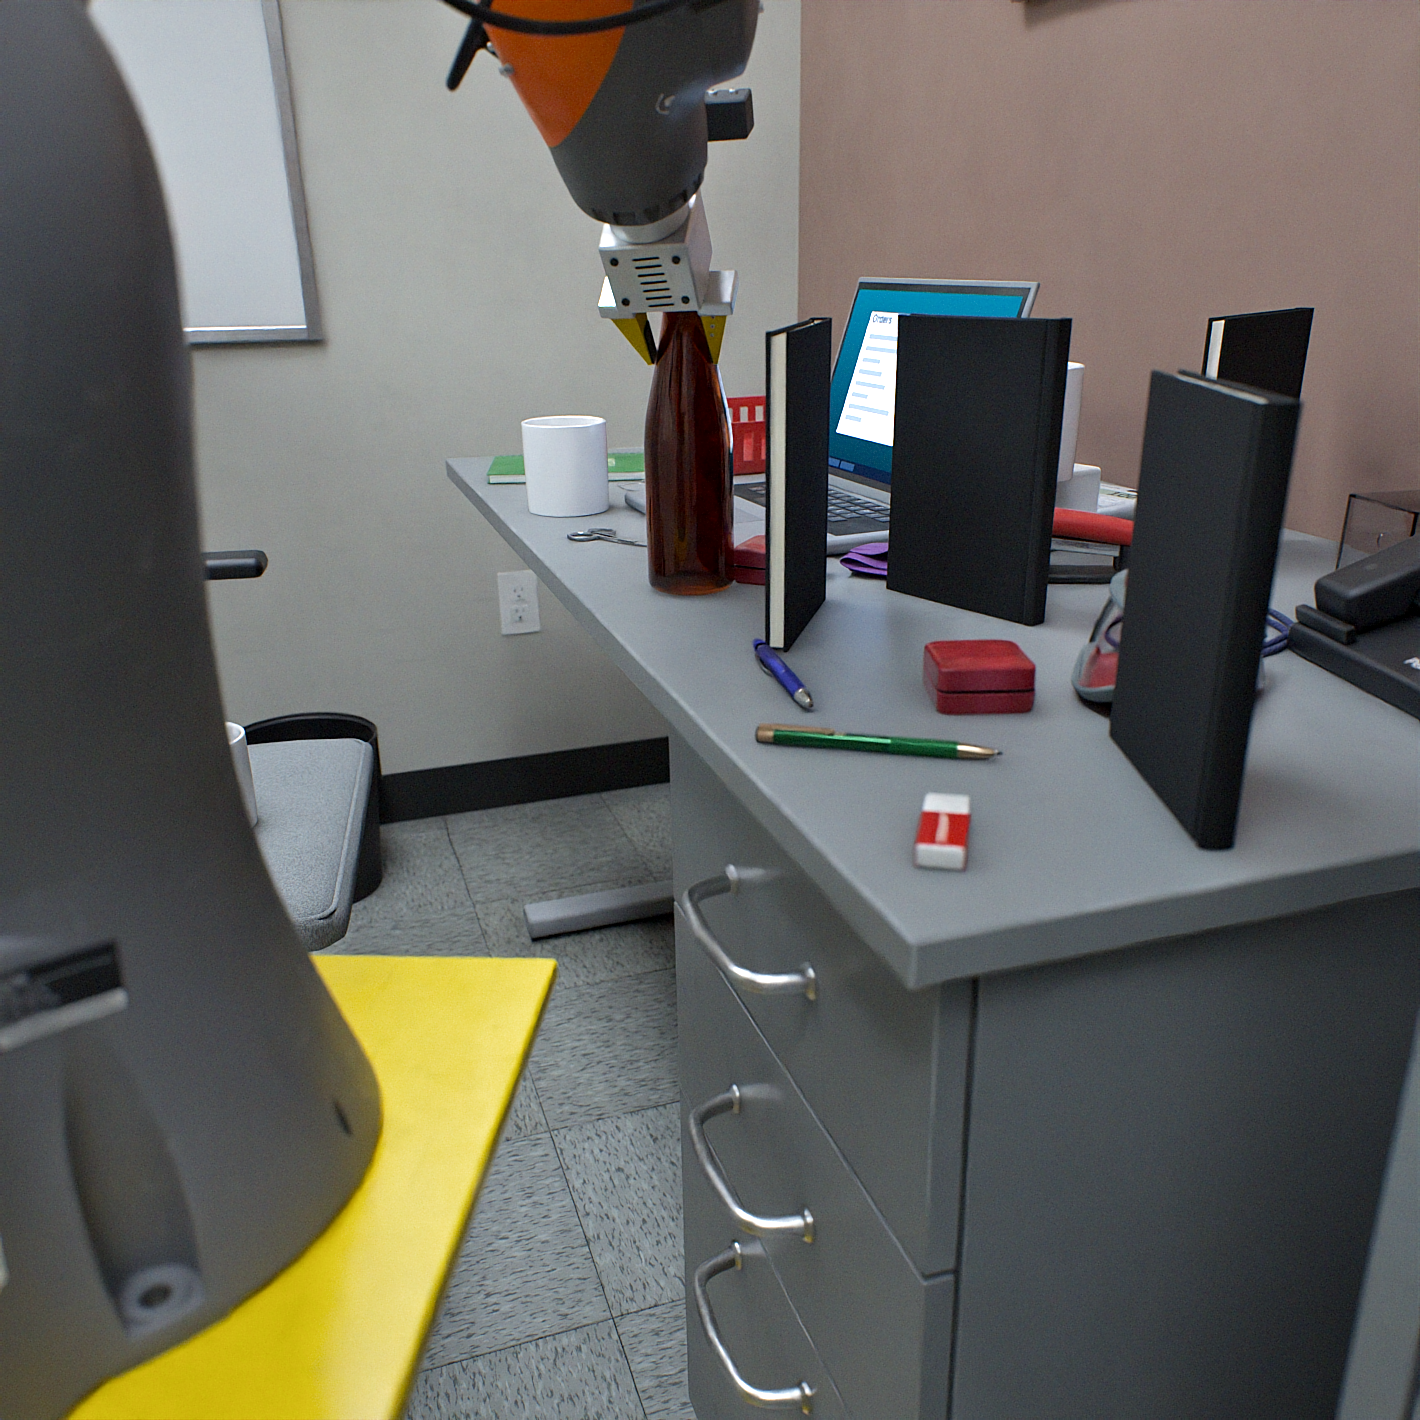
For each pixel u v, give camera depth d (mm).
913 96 1823
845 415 1423
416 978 641
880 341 1379
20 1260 394
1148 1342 685
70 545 359
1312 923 613
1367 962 635
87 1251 412
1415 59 1066
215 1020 444
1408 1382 414
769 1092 808
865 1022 640
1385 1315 417
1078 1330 663
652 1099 1609
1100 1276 654
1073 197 1507
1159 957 589
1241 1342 711
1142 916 563
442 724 2361
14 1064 394
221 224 1963
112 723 394
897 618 981
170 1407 409
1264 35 1209
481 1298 1315
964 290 1255
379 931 2017
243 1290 444
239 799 475
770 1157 825
